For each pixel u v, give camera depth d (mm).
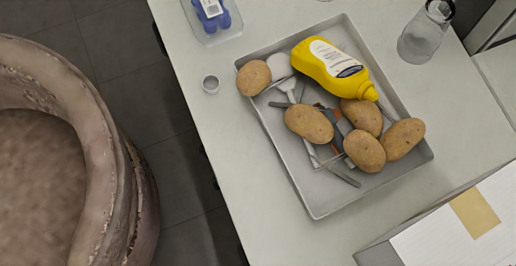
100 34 2060
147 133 1922
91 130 1187
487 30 952
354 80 902
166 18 1057
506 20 916
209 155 961
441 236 661
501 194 680
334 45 982
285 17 1061
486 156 964
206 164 1884
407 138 904
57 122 1515
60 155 1451
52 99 1338
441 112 993
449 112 993
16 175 1414
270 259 899
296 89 1004
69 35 2057
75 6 2102
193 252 1779
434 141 973
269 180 946
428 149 935
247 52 1033
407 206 932
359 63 945
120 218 1200
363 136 878
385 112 979
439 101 1001
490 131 981
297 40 1029
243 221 920
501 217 670
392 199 936
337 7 1069
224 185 942
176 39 1041
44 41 2047
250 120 985
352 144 879
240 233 913
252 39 1043
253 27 1052
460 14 1014
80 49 2037
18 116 1520
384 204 933
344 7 1070
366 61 1019
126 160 1238
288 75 985
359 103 942
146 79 1996
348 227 918
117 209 1176
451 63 1028
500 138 976
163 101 1966
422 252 654
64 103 1209
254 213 925
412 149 965
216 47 1036
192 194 1847
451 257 653
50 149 1457
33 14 2088
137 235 1442
